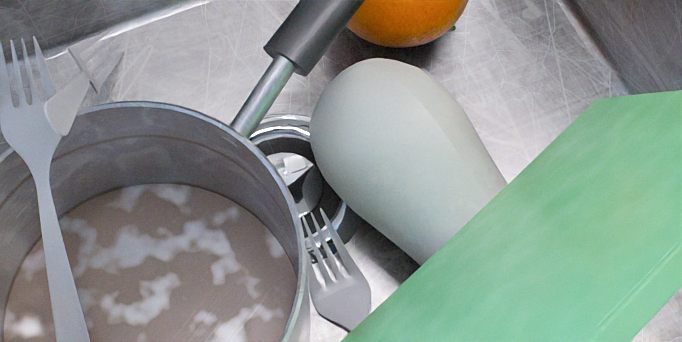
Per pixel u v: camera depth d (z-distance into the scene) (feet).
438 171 1.464
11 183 1.451
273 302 1.578
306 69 1.446
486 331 1.076
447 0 1.642
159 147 1.556
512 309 1.076
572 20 1.862
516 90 1.788
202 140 1.498
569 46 1.836
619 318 0.897
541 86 1.793
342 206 1.675
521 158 1.724
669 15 1.581
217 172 1.583
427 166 1.463
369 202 1.509
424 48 1.828
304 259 1.331
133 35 1.835
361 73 1.537
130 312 1.566
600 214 1.117
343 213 1.666
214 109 1.761
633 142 1.228
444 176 1.463
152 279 1.593
